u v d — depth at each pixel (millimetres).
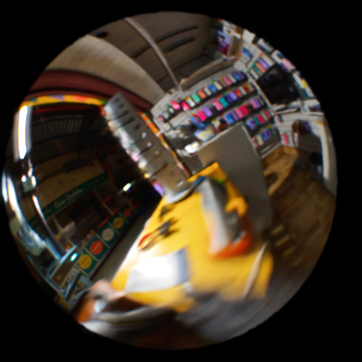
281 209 753
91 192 5188
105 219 3370
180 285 132
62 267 186
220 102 1301
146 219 3782
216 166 578
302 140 554
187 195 498
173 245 259
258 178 611
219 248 136
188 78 1173
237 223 153
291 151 991
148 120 1878
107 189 4892
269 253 523
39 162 1491
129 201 4727
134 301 55
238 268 102
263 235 748
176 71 1311
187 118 1693
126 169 7642
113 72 540
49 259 149
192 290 55
